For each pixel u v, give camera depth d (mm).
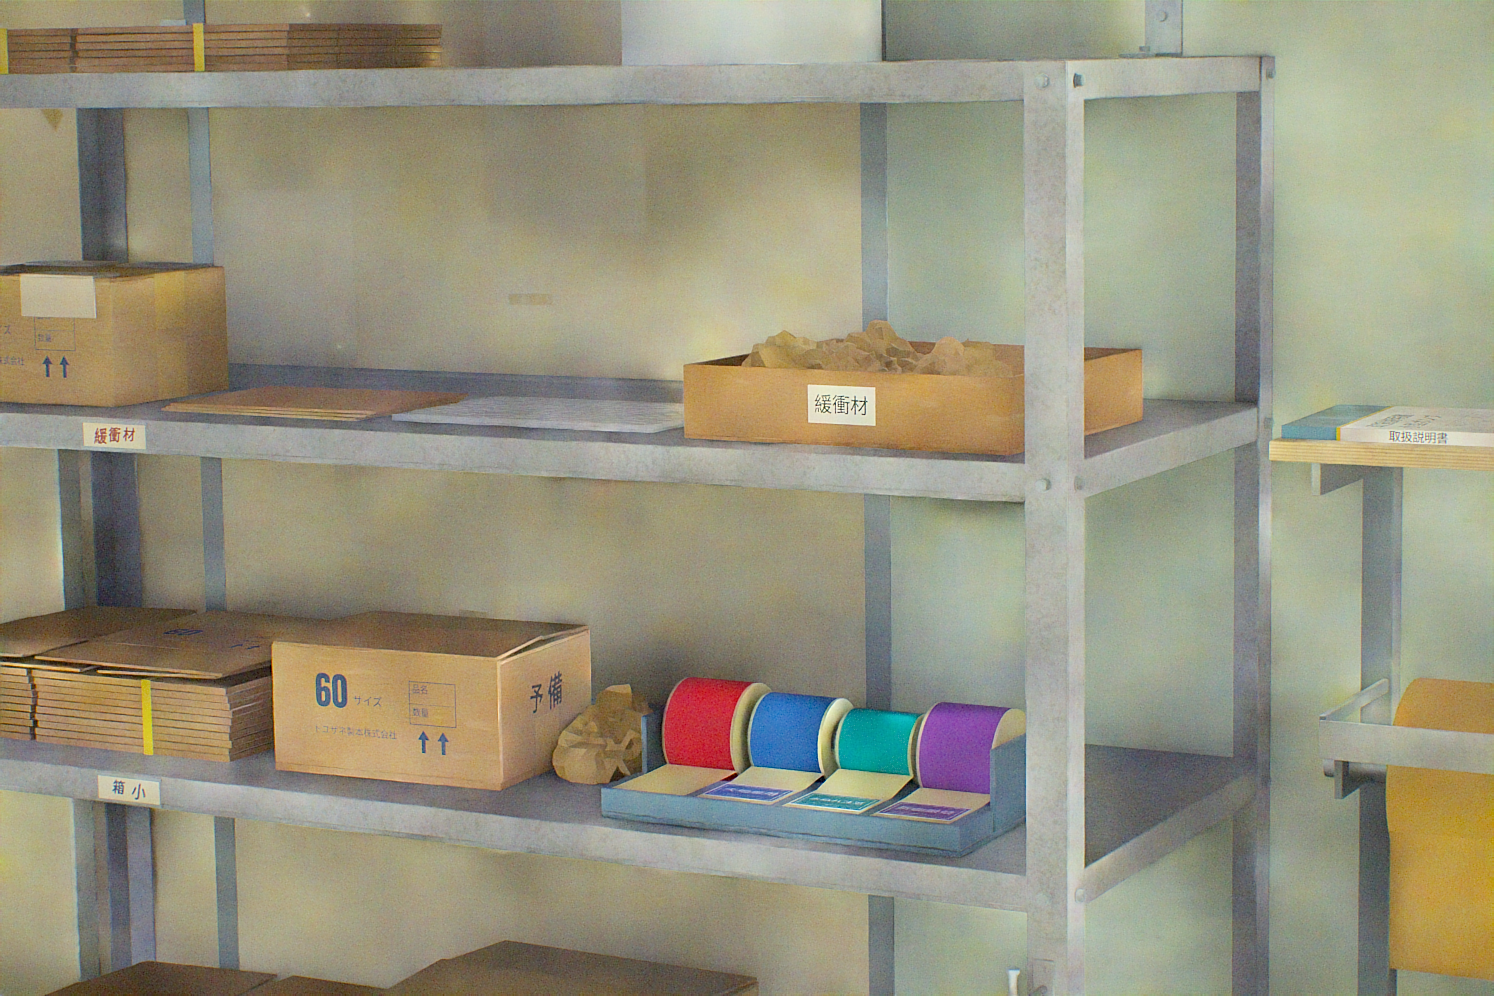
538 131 3668
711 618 3639
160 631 3642
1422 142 3190
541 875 3791
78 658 3489
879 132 3465
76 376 3433
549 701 3336
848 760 3127
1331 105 3229
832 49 3119
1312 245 3256
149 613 3778
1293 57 3241
